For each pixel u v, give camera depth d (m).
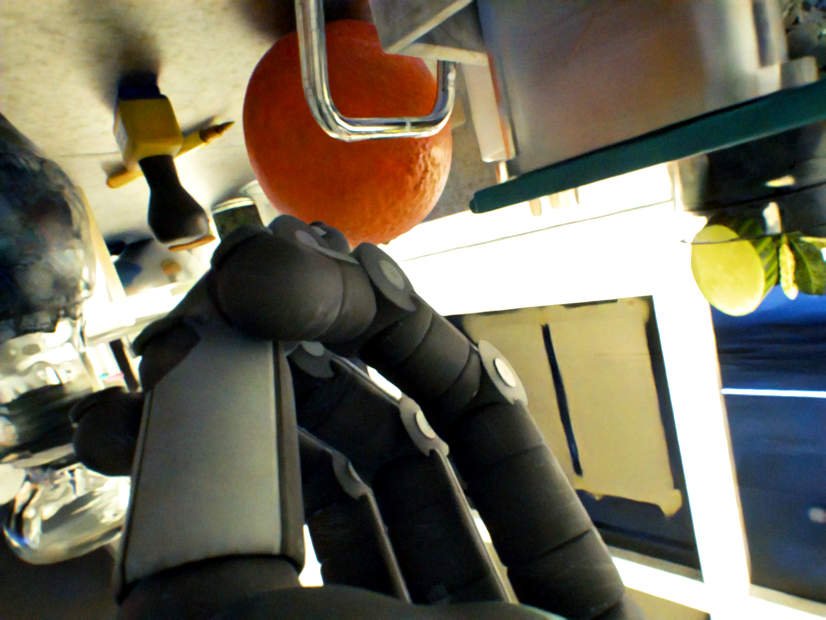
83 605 3.287
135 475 0.062
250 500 0.058
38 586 3.711
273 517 0.059
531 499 0.083
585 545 0.079
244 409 0.066
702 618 0.665
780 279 0.201
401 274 0.090
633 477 0.664
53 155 0.282
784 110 0.074
